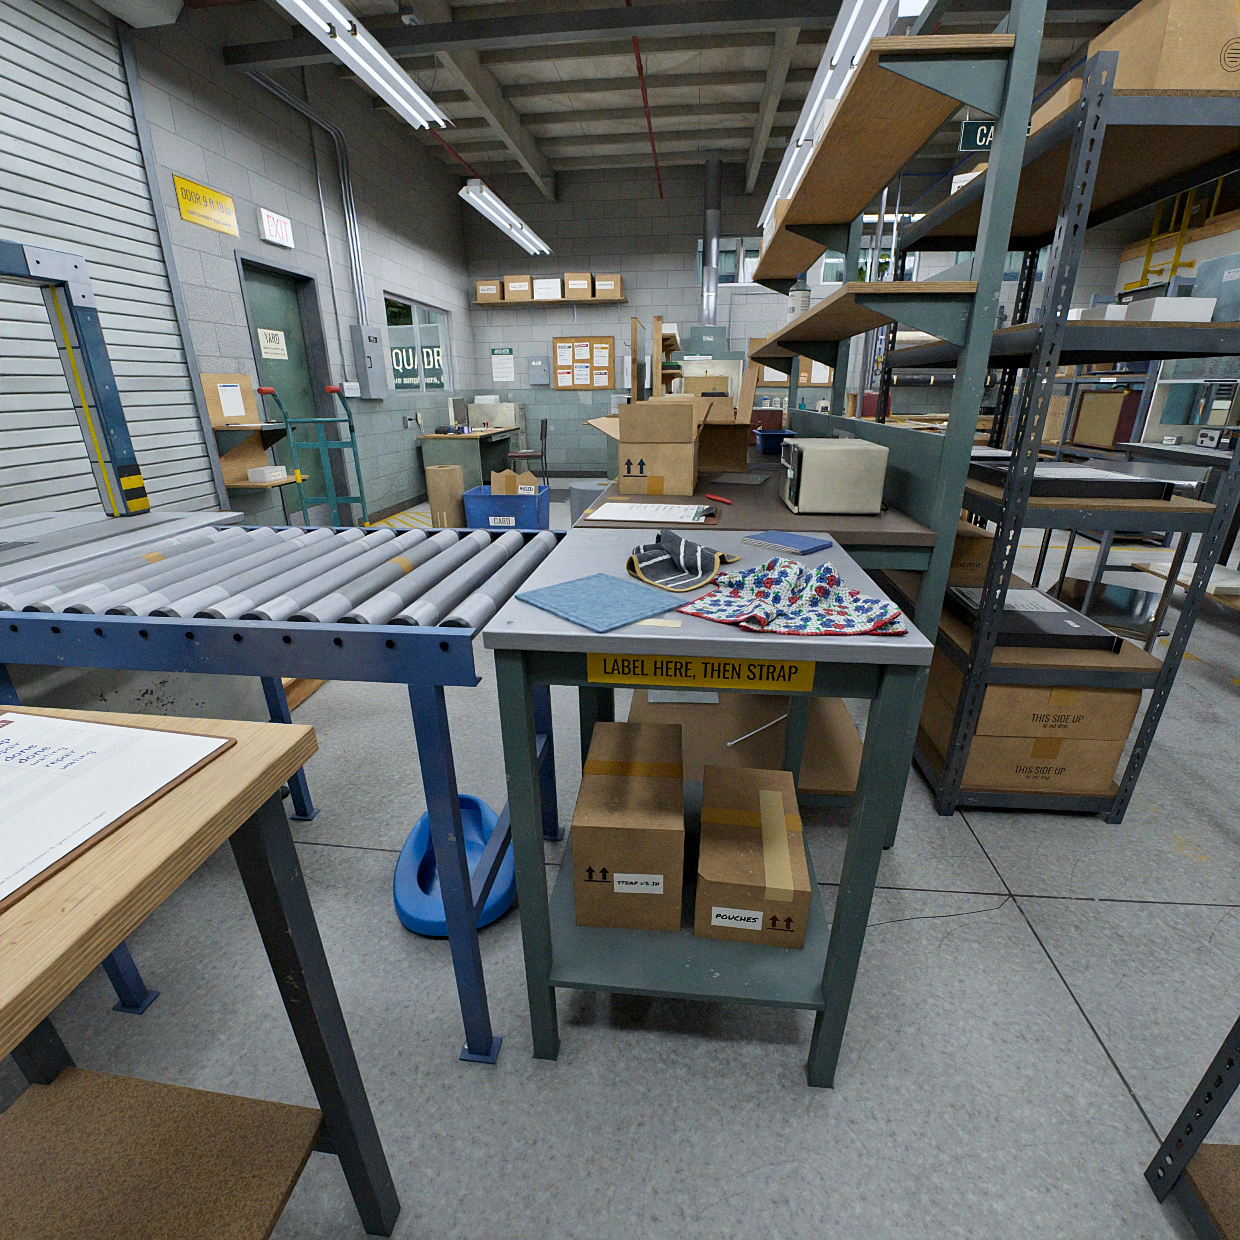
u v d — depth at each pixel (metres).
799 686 0.786
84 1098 0.797
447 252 7.183
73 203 2.716
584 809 1.086
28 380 2.574
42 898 0.382
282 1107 0.796
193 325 3.546
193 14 3.372
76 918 0.368
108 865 0.411
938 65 1.019
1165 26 1.084
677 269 7.574
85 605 0.891
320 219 4.714
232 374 3.856
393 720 2.279
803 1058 1.102
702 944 1.092
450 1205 0.894
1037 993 1.211
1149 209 6.770
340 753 2.069
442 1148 0.967
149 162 3.074
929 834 1.668
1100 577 3.659
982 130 3.563
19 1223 0.662
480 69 4.696
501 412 7.974
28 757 0.529
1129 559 4.392
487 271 7.817
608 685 0.817
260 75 3.871
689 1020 1.176
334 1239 0.852
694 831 1.378
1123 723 1.601
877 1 2.774
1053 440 5.607
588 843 1.057
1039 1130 0.976
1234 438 3.038
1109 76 1.099
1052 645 1.636
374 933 1.372
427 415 6.839
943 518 1.283
